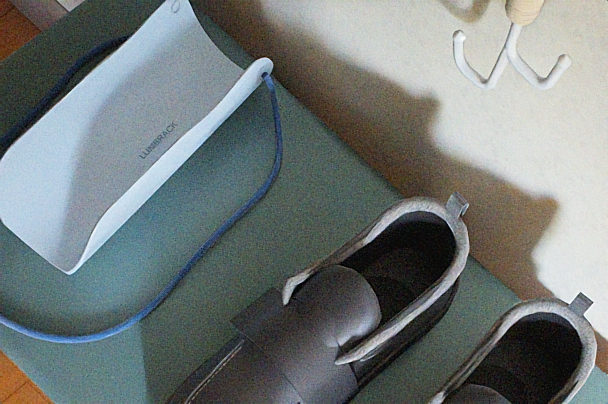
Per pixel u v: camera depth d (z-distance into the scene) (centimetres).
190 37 68.5
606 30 44.5
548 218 61.0
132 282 64.5
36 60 69.2
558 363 61.1
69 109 63.0
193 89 69.0
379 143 72.0
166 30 66.6
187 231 66.0
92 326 63.3
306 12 65.5
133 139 67.2
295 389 54.6
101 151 66.2
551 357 62.0
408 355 64.4
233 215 66.0
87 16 70.7
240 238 66.2
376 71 64.0
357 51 64.0
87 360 62.6
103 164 66.3
